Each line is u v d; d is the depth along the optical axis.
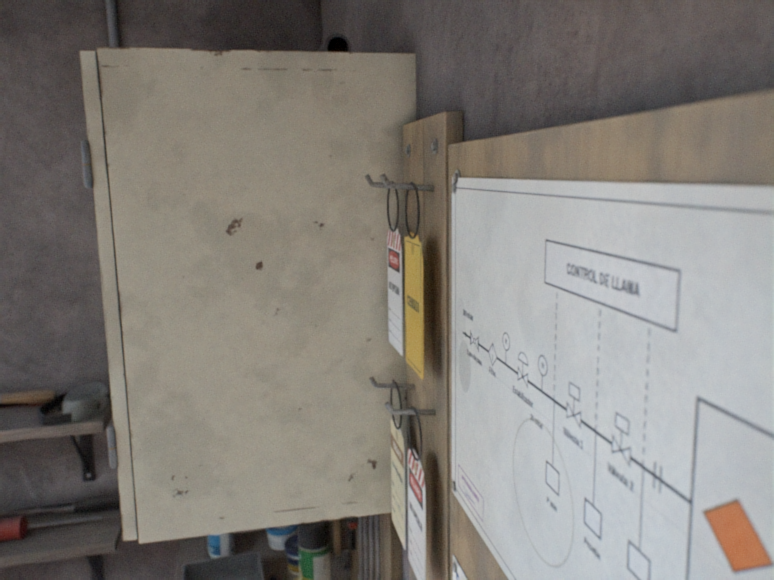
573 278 0.382
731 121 0.256
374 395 0.832
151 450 0.788
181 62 0.728
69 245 1.599
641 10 0.340
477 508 0.575
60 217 1.585
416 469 0.703
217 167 0.753
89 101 0.719
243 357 0.792
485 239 0.521
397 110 0.783
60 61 1.535
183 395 0.785
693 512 0.288
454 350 0.617
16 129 1.539
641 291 0.317
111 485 1.708
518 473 0.479
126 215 0.741
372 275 0.808
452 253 0.608
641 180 0.315
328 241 0.790
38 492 1.675
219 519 0.817
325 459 0.832
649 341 0.312
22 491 1.667
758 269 0.244
